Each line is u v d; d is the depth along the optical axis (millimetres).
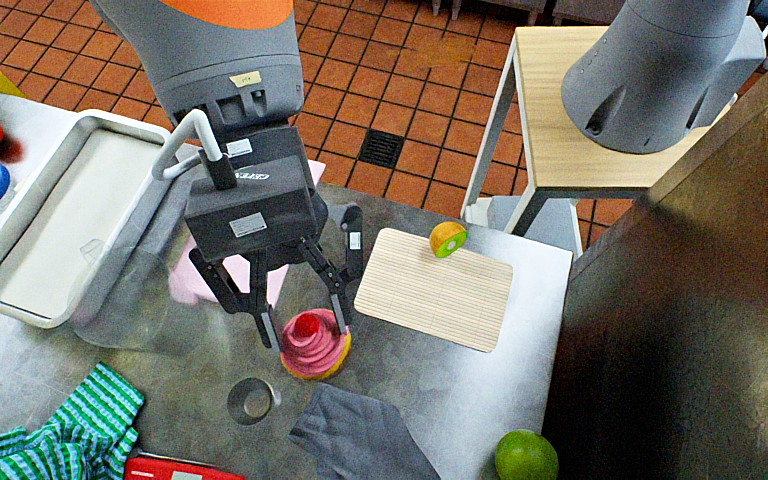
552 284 657
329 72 1982
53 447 509
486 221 1528
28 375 625
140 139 730
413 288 657
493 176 1766
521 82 891
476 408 596
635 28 680
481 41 2029
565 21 2064
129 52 2051
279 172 266
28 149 767
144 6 268
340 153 1822
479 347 623
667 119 754
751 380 372
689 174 590
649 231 649
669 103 728
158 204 714
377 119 1881
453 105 1900
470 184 1472
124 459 561
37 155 762
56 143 691
